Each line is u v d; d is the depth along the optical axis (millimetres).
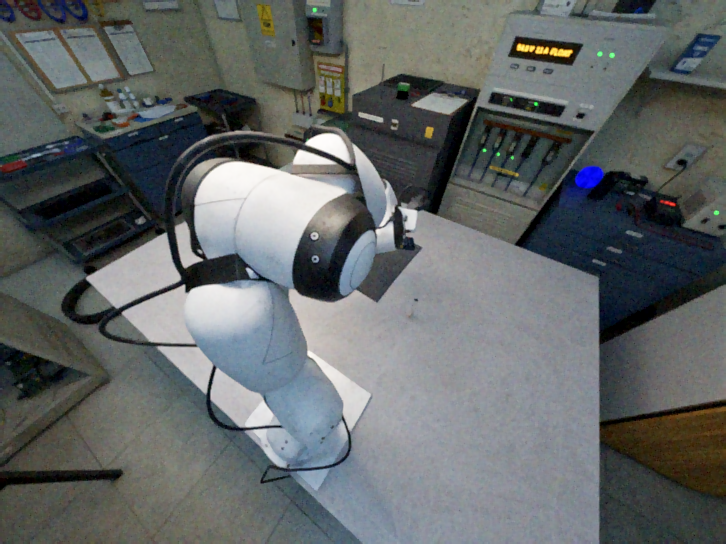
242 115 2859
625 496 1208
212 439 1313
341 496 604
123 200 2232
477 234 1259
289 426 384
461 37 1411
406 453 664
